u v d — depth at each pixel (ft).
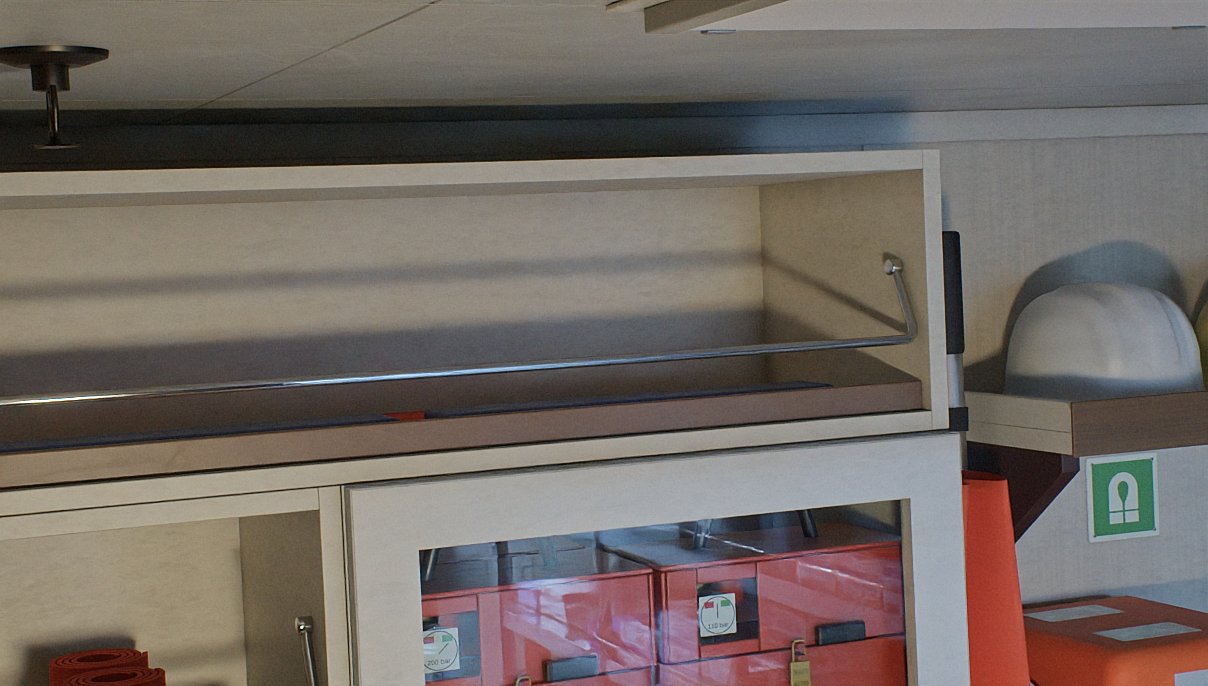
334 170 5.134
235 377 6.141
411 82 4.936
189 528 6.100
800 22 3.480
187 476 5.010
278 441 5.144
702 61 4.722
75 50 3.842
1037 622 6.917
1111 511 7.498
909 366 5.964
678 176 5.518
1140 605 7.152
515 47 4.196
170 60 4.177
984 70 5.423
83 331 5.961
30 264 5.897
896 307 6.014
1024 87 6.171
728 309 6.799
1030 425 6.461
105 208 5.975
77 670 5.687
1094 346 6.613
